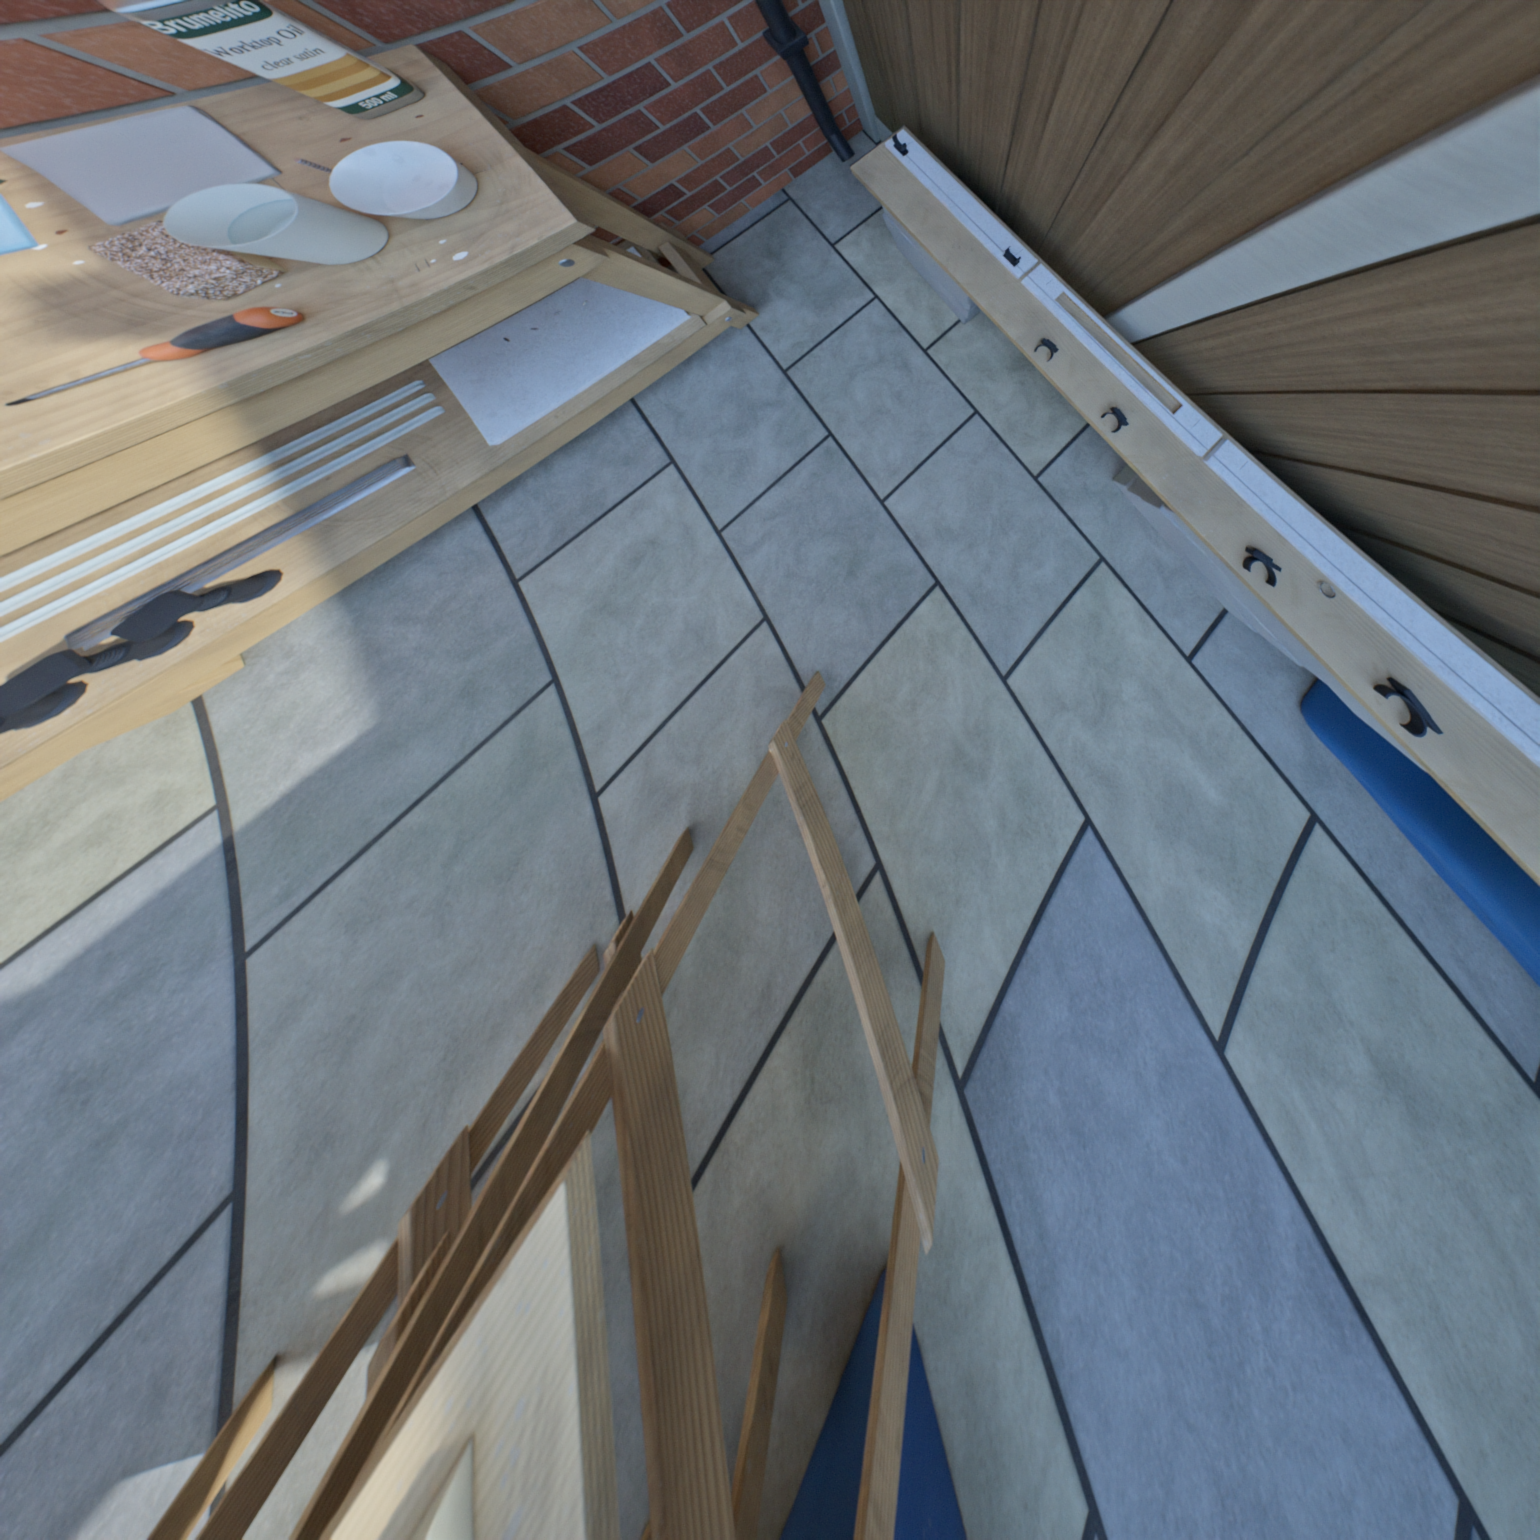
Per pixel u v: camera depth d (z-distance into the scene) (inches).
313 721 47.47
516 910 43.22
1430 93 15.47
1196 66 19.78
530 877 43.59
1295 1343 38.22
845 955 35.73
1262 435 37.28
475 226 28.44
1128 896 41.57
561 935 42.66
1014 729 44.04
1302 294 23.37
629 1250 26.55
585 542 50.02
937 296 57.33
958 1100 39.74
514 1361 18.89
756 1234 39.22
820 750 44.15
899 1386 31.26
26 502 27.33
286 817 45.93
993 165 40.64
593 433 53.35
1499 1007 41.08
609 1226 39.71
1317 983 40.88
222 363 26.27
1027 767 43.38
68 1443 40.41
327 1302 40.32
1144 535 48.33
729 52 43.76
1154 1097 39.67
